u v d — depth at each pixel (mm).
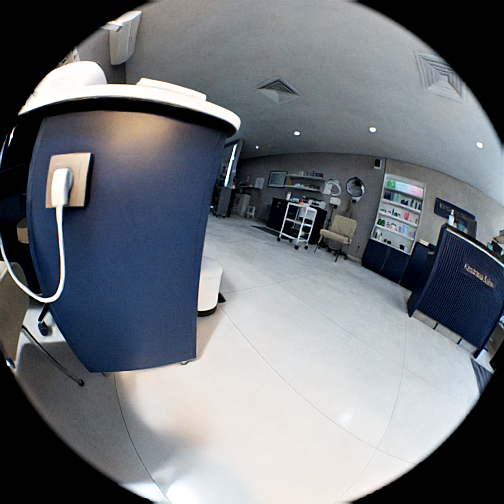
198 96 185
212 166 267
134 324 273
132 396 244
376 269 2517
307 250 2867
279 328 787
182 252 298
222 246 1932
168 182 232
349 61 553
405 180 1916
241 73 1251
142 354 306
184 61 886
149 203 225
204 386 392
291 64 927
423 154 1292
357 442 152
